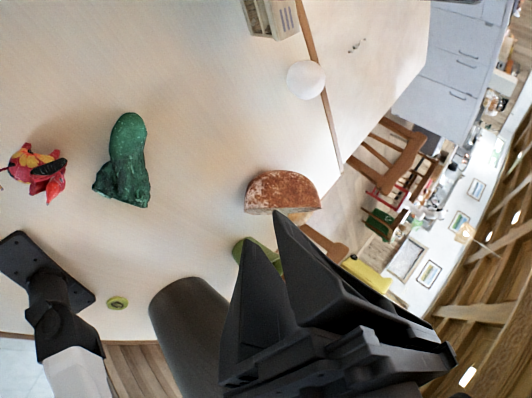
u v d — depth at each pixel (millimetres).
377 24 527
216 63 296
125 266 343
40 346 140
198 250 471
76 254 260
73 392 126
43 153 179
